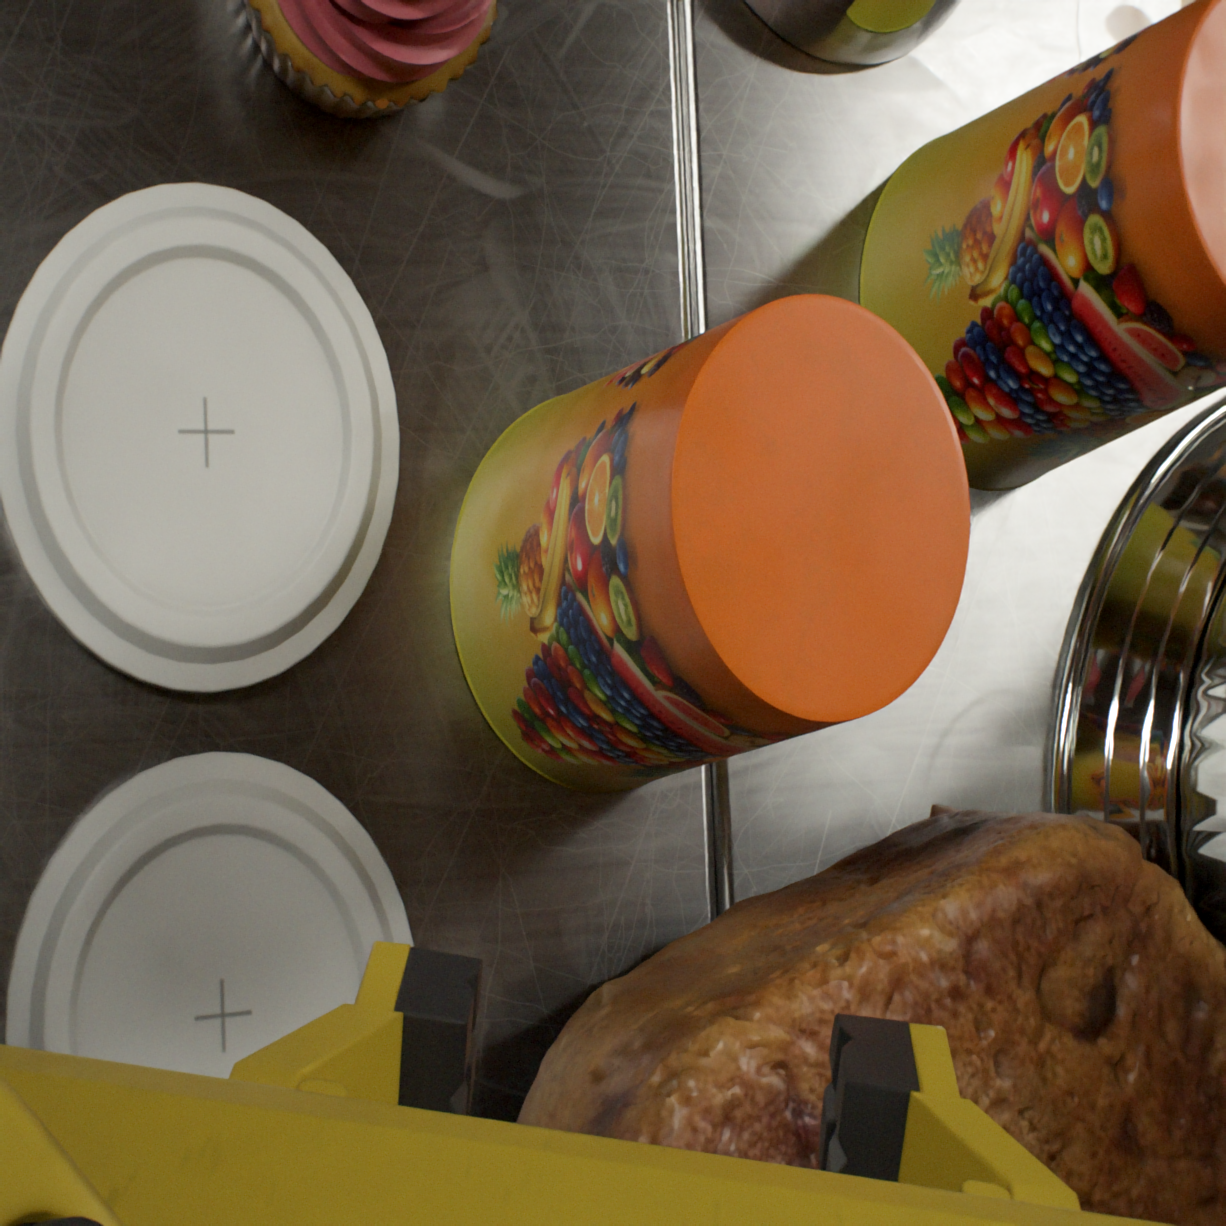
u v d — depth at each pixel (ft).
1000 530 1.645
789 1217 0.591
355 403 1.395
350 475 1.390
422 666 1.439
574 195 1.515
